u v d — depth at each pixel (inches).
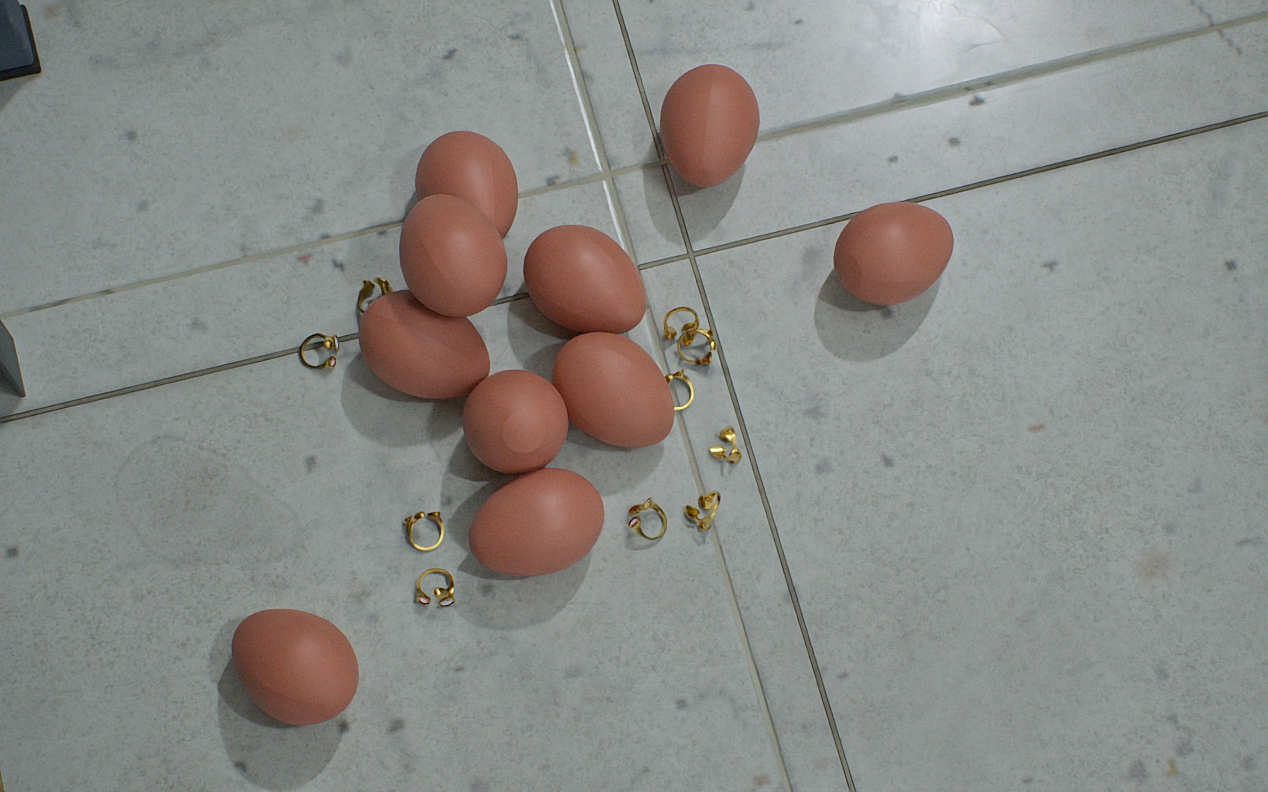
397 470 52.78
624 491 52.85
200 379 53.23
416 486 52.69
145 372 53.22
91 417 52.85
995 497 53.18
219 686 51.16
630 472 52.99
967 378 54.01
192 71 55.49
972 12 56.81
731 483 53.01
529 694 51.38
